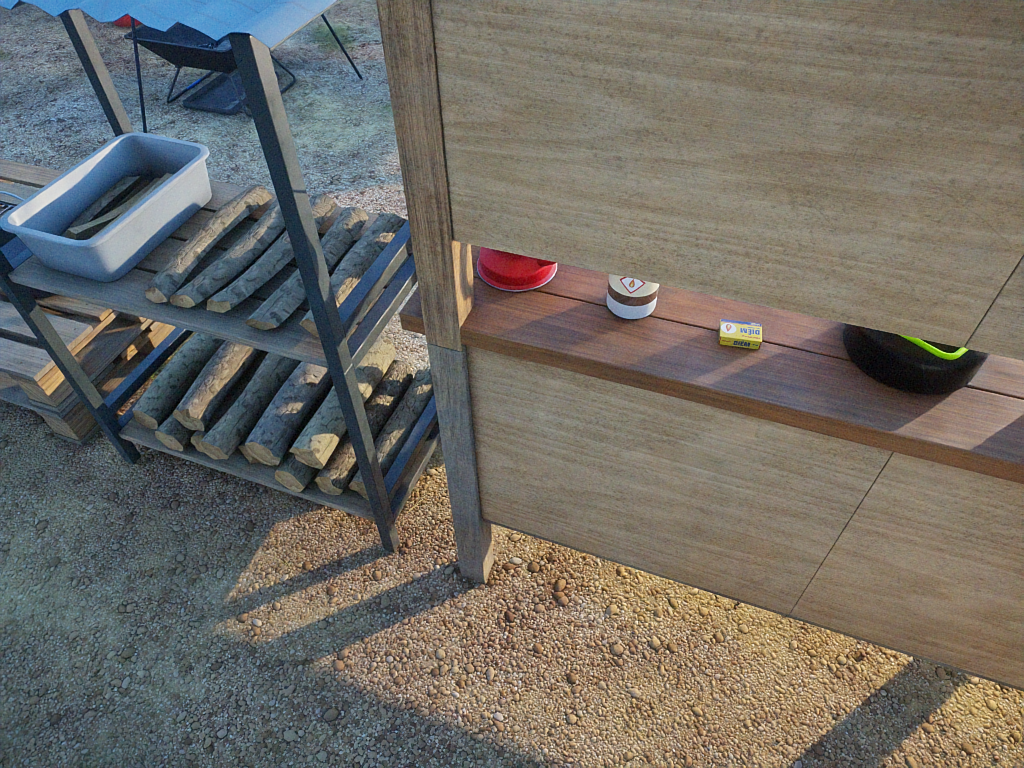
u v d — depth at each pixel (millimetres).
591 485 1261
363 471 1503
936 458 918
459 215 917
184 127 3239
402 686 1532
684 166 759
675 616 1623
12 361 1834
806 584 1242
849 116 664
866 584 1181
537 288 1126
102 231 1472
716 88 689
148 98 3444
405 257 1387
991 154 644
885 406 944
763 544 1204
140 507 1858
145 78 3595
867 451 968
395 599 1668
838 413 938
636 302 1040
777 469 1058
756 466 1070
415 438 1725
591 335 1050
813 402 952
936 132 648
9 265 1471
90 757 1452
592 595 1662
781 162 718
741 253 809
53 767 1441
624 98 729
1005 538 992
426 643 1595
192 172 1548
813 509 1093
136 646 1606
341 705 1509
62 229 1522
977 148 645
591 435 1159
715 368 999
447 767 1423
